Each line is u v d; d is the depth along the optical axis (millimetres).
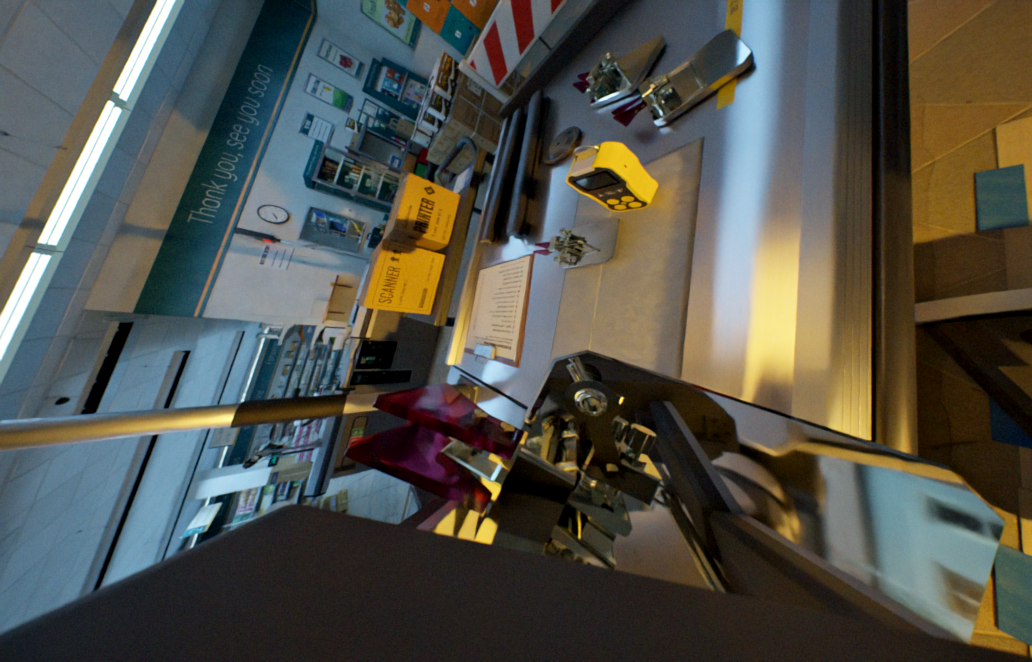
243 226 2919
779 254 215
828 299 175
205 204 2732
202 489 5841
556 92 599
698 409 68
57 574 2961
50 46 1580
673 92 313
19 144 1577
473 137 2310
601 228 360
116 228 2375
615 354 311
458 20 2875
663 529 64
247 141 2919
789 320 200
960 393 519
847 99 195
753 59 267
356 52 3574
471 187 816
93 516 3264
